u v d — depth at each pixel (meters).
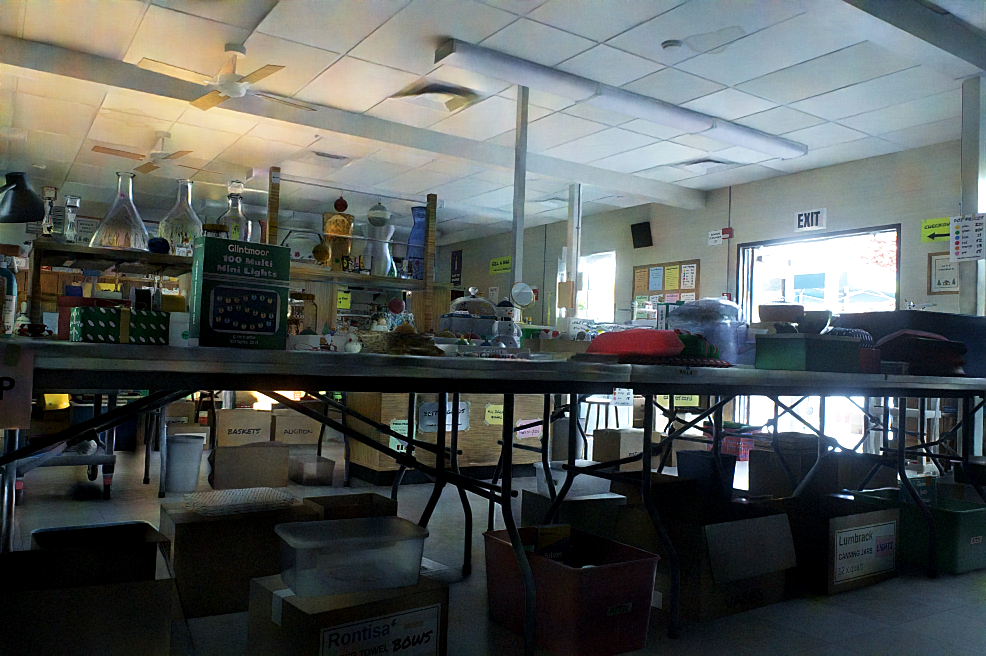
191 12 4.621
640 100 5.717
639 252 9.634
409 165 8.128
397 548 2.942
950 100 5.587
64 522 3.150
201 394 5.981
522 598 2.046
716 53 4.918
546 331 2.279
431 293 2.352
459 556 2.860
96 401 4.111
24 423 1.192
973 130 4.616
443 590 1.796
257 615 1.765
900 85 5.337
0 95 6.336
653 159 7.506
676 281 9.067
